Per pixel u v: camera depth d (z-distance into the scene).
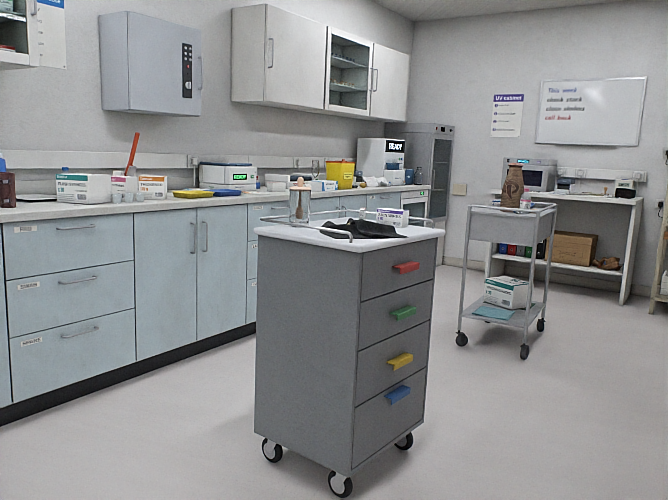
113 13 2.922
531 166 5.127
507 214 3.264
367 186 4.790
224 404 2.601
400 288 1.948
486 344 3.593
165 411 2.508
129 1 3.145
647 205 4.975
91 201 2.547
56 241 2.348
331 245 1.752
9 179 2.289
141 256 2.719
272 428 2.051
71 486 1.937
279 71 3.789
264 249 1.973
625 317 4.363
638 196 5.006
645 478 2.143
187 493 1.927
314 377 1.893
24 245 2.238
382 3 5.314
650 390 2.978
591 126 5.141
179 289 2.950
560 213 5.394
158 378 2.855
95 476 2.001
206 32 3.637
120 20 2.898
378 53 4.834
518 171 3.355
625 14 4.893
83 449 2.172
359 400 1.836
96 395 2.635
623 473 2.171
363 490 1.988
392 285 1.901
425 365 2.193
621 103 4.983
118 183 2.737
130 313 2.709
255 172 3.708
